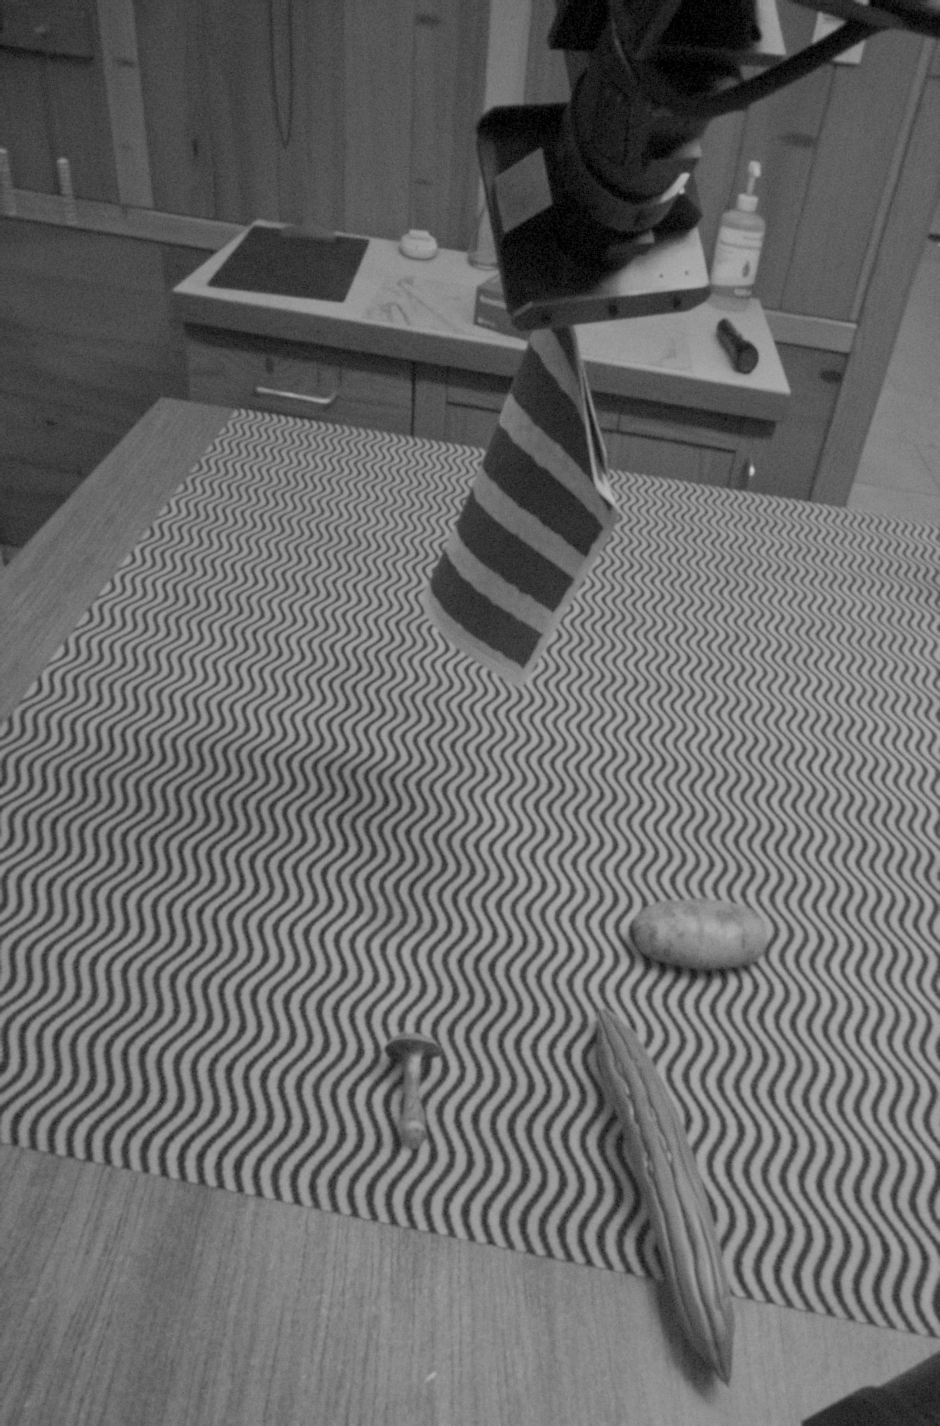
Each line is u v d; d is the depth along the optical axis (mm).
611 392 1383
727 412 1371
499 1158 545
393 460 1191
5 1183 510
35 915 637
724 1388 471
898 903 721
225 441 1184
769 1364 481
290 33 1578
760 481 1444
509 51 1562
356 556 1014
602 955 658
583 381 524
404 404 1471
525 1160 546
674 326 1511
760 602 1025
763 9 351
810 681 925
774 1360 483
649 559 1070
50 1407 439
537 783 780
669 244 464
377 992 619
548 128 457
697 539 1116
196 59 1641
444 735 813
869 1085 604
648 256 460
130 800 722
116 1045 573
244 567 977
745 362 1374
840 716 888
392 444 1225
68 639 860
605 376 1372
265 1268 491
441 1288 492
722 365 1403
